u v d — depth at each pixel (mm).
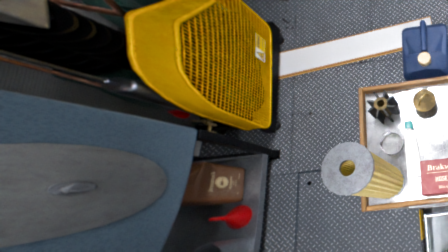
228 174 1314
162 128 1021
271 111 1499
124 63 1142
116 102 1377
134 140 970
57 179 868
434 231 729
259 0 1793
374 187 413
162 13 1175
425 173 514
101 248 918
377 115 572
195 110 1179
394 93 633
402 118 615
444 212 668
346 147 380
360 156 375
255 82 1392
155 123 1011
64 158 879
